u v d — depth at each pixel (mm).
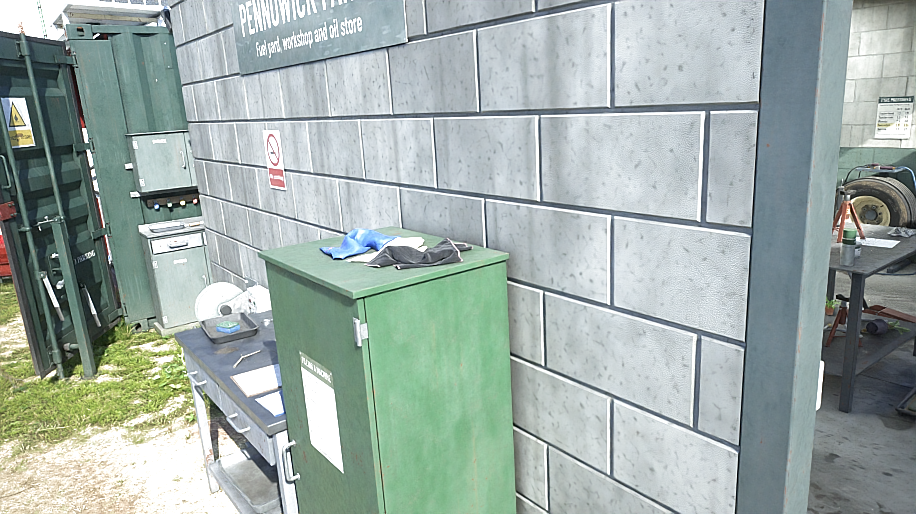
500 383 1770
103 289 5313
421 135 1956
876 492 2878
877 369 4075
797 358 1145
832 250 3774
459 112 1789
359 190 2347
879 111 6258
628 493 1548
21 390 4512
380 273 1566
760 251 1158
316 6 2324
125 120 5277
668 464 1430
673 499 1438
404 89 1980
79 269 4959
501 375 1768
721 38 1139
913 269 6089
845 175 6624
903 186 5977
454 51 1747
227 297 3516
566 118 1471
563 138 1490
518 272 1715
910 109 6050
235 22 2995
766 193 1128
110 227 5338
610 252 1451
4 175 4134
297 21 2472
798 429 1196
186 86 3863
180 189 5598
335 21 2233
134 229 5451
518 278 1720
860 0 6208
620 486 1568
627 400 1499
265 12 2697
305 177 2714
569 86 1444
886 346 3899
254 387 2345
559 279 1593
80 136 5083
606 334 1503
